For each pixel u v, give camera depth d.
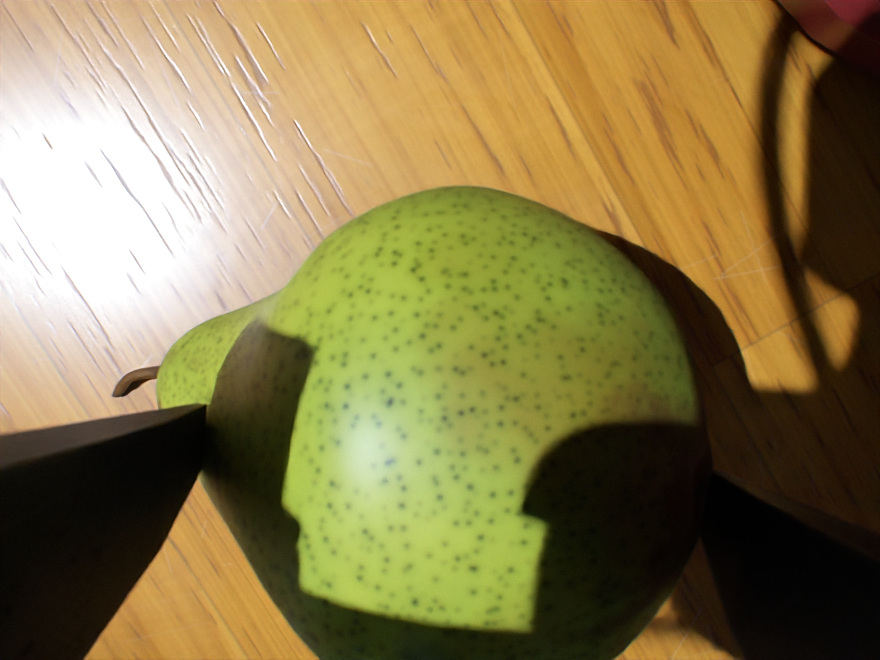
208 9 0.138
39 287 0.144
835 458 0.149
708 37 0.139
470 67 0.139
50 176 0.141
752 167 0.142
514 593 0.073
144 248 0.143
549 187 0.142
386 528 0.072
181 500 0.097
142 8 0.138
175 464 0.093
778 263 0.144
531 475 0.072
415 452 0.071
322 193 0.142
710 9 0.138
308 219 0.142
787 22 0.139
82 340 0.145
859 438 0.148
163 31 0.138
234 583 0.151
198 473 0.103
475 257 0.080
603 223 0.143
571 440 0.073
